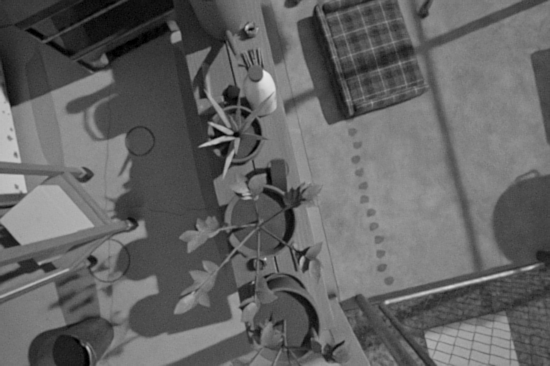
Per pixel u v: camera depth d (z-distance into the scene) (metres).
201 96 0.983
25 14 0.996
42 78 1.434
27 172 1.047
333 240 1.412
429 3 1.431
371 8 1.398
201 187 1.419
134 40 1.415
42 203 1.093
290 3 1.456
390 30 1.395
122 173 1.419
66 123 1.426
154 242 1.407
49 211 1.092
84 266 1.305
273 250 0.780
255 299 0.471
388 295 1.404
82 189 1.224
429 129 1.437
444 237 1.417
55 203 1.097
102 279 1.399
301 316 0.778
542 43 1.458
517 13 1.463
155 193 1.417
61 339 1.245
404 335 1.022
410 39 1.405
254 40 0.991
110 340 1.351
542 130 1.441
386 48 1.390
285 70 1.445
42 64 1.437
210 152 0.975
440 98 1.443
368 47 1.387
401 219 1.419
